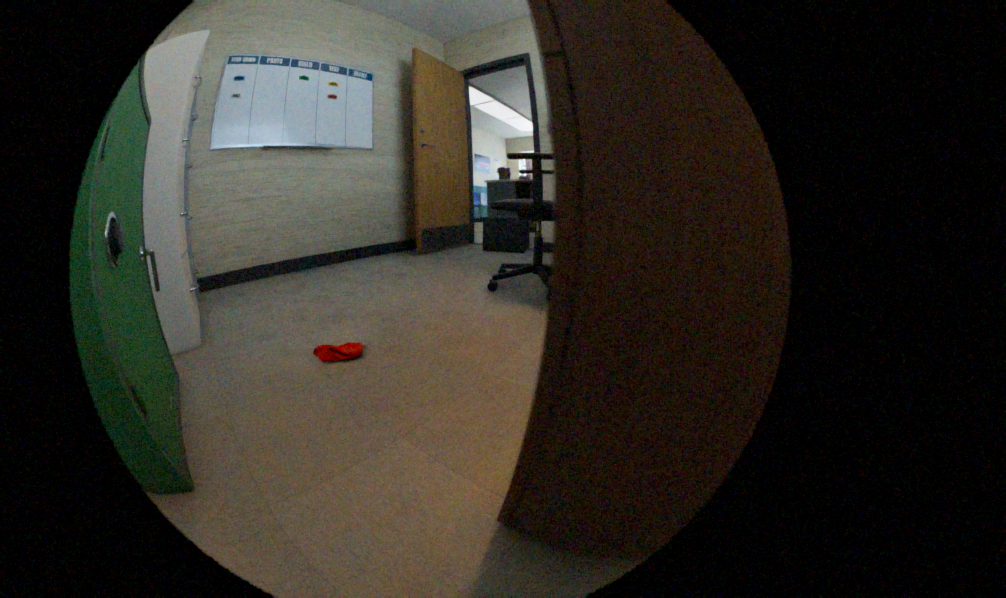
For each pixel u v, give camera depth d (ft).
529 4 0.407
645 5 0.187
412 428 1.658
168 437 0.832
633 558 0.303
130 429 0.475
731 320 0.277
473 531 0.863
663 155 0.344
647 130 0.352
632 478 0.436
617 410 0.485
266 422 1.561
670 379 0.389
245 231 5.407
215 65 3.580
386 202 8.334
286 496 0.983
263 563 0.450
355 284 5.215
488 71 8.208
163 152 1.768
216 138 4.323
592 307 0.513
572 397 0.569
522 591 0.423
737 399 0.232
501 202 4.000
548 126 7.082
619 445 0.477
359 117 7.002
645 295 0.426
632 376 0.458
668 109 0.302
